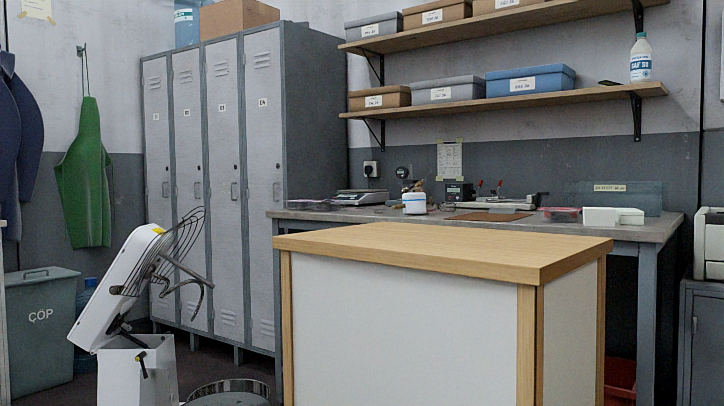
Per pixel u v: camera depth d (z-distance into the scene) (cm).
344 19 276.7
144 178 320.7
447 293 96.8
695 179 184.1
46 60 273.3
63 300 251.3
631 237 134.8
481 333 92.4
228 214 270.5
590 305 111.6
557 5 186.5
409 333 103.2
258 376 261.1
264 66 246.9
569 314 100.8
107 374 154.3
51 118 276.1
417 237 121.7
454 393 96.9
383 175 266.8
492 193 214.3
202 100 278.5
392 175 263.4
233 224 268.4
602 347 116.3
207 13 288.1
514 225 153.8
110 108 302.1
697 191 183.9
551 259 89.9
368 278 109.8
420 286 100.8
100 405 153.9
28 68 266.5
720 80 171.2
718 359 146.3
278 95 242.8
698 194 185.4
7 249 260.8
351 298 113.4
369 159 271.7
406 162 257.8
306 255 122.5
